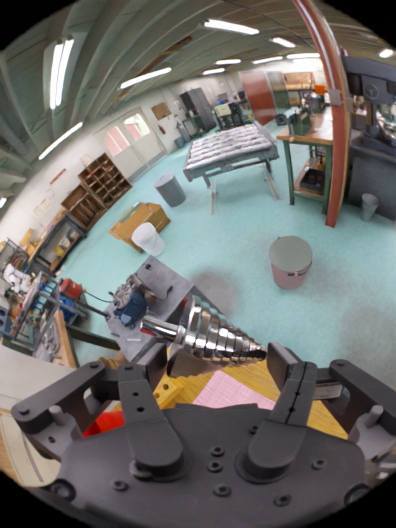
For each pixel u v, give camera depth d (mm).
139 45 802
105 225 3644
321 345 915
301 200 1704
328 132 895
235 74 4598
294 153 2322
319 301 1091
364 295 920
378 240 1042
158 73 1903
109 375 68
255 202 1986
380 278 897
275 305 1238
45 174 2839
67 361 592
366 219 1164
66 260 3756
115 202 4287
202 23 493
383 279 877
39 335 1562
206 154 1612
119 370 68
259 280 1417
